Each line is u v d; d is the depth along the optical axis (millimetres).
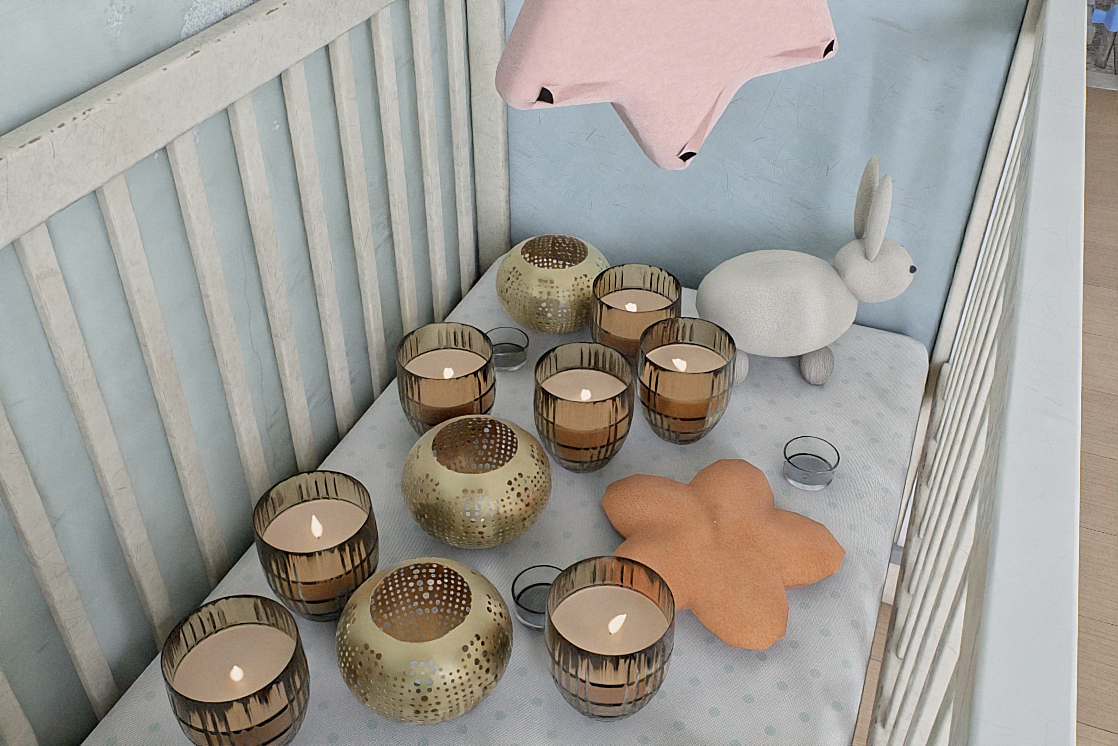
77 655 834
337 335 1098
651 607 834
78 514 847
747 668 879
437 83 1252
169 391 862
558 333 1232
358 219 1086
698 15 166
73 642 825
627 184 1331
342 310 1166
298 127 948
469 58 1300
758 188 1266
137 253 790
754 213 1287
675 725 836
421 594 903
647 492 979
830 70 1154
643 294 1190
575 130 1316
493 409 1146
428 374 1072
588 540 993
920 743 634
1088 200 2539
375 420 1131
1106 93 3053
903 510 1441
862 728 1388
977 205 1163
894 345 1242
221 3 864
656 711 846
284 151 995
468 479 925
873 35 1116
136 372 872
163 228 862
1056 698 349
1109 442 1841
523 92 164
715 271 1153
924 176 1181
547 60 162
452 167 1343
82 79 747
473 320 1281
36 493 750
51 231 753
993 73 1092
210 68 807
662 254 1371
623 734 829
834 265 1142
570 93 165
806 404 1155
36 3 696
